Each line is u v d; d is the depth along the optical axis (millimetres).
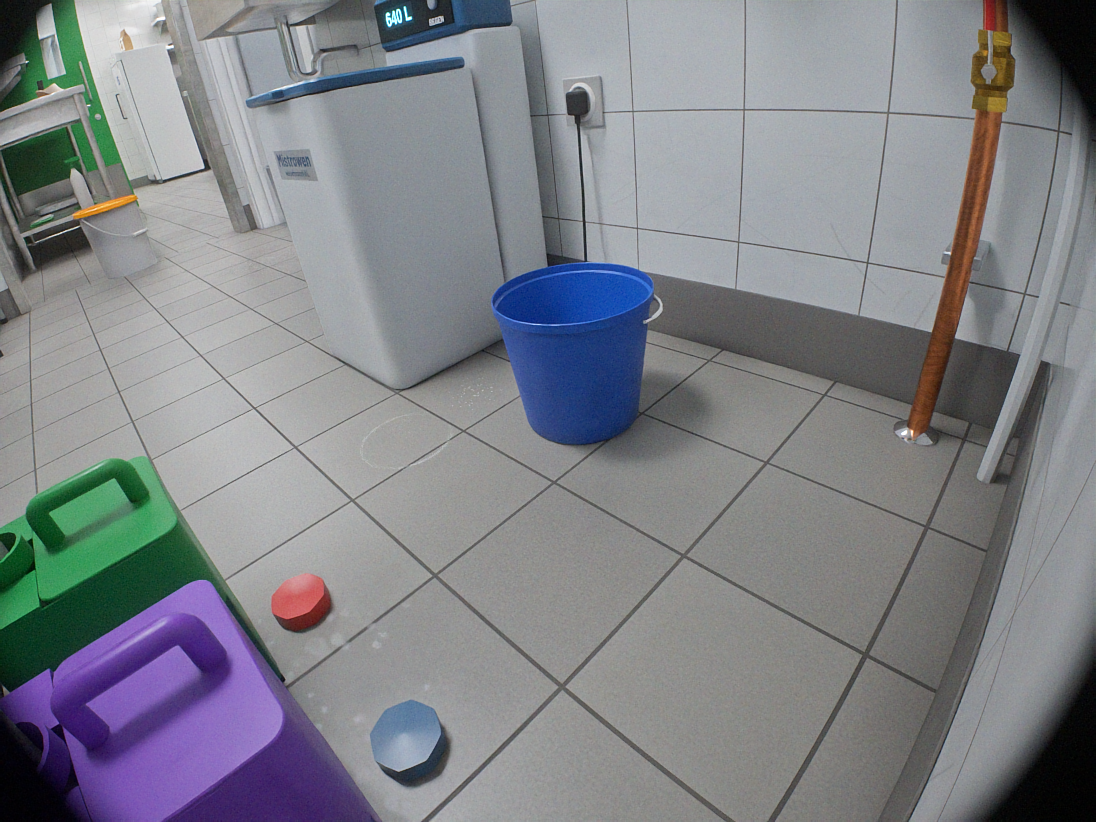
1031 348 516
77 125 3809
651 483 699
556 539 638
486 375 1000
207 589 340
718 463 715
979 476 617
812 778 385
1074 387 353
